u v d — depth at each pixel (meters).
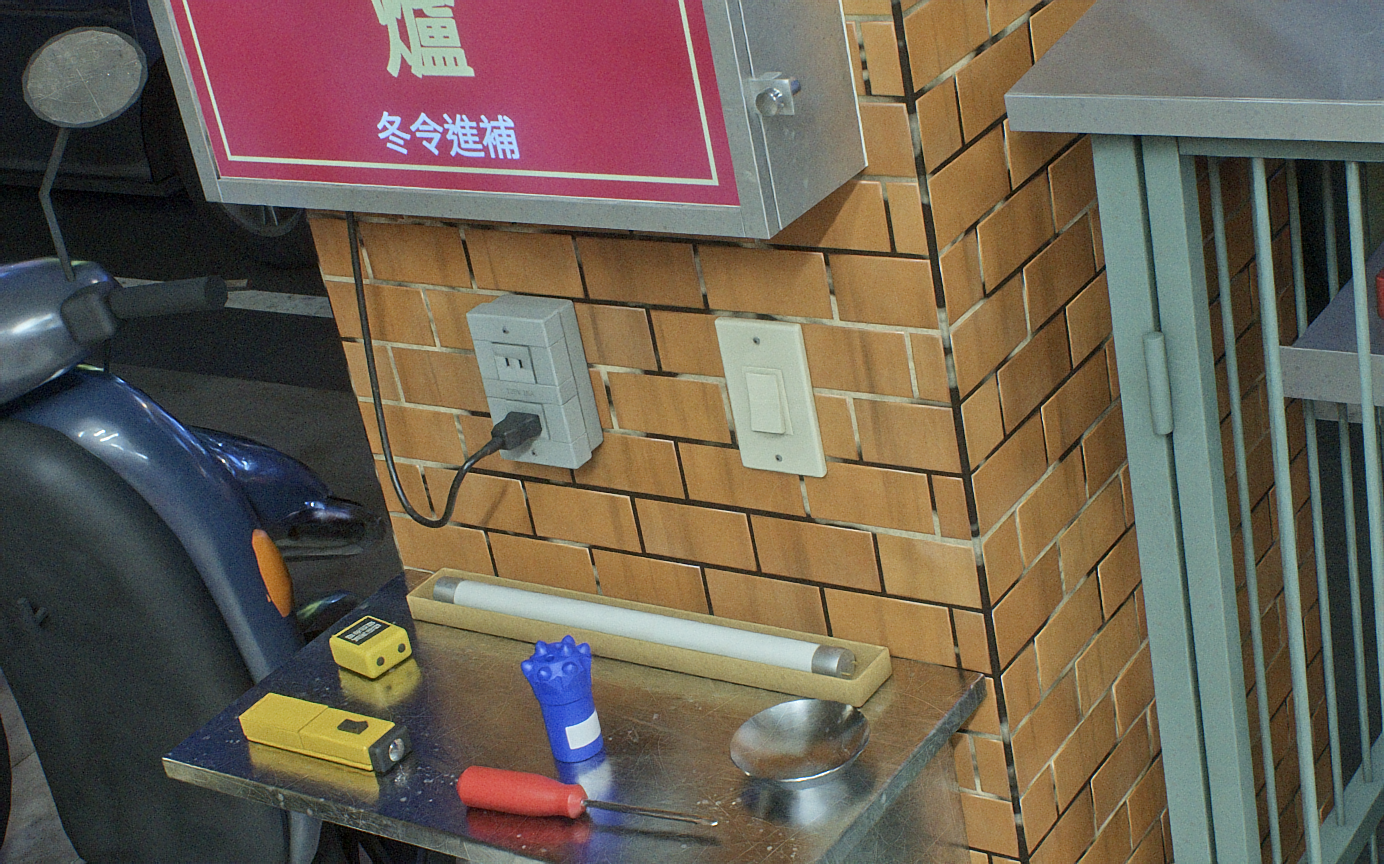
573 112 1.495
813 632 1.768
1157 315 1.545
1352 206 1.432
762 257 1.623
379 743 1.715
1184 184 1.487
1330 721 1.960
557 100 1.497
